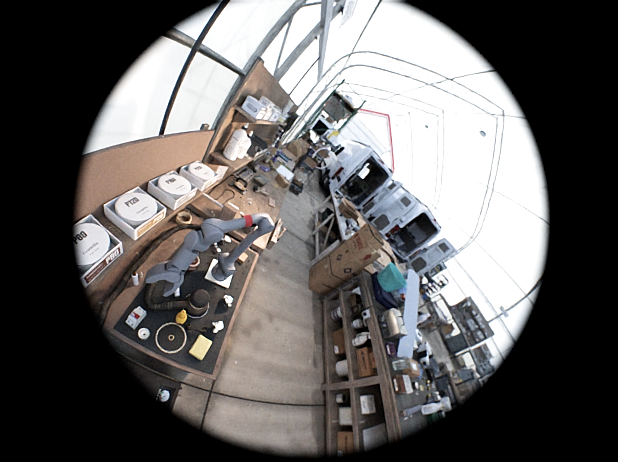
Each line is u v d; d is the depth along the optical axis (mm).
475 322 4602
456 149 6729
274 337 1566
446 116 6570
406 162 12805
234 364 1133
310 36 854
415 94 5807
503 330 3690
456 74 2909
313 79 3218
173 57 464
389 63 3662
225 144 921
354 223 2806
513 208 4215
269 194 1800
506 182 4326
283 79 1856
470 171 6212
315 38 880
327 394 1310
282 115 1343
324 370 1607
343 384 1272
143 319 448
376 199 6033
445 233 8368
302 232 3510
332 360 1645
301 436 910
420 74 3762
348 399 1347
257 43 872
